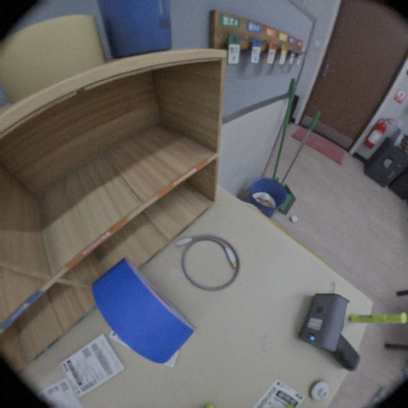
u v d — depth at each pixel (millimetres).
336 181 1519
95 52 83
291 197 1346
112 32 90
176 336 129
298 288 258
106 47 149
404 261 911
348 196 1390
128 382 149
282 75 584
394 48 736
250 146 811
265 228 339
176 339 129
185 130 265
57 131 163
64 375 126
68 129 175
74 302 209
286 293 254
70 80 60
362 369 482
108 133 233
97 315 211
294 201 1324
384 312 689
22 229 110
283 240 321
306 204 1308
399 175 1339
